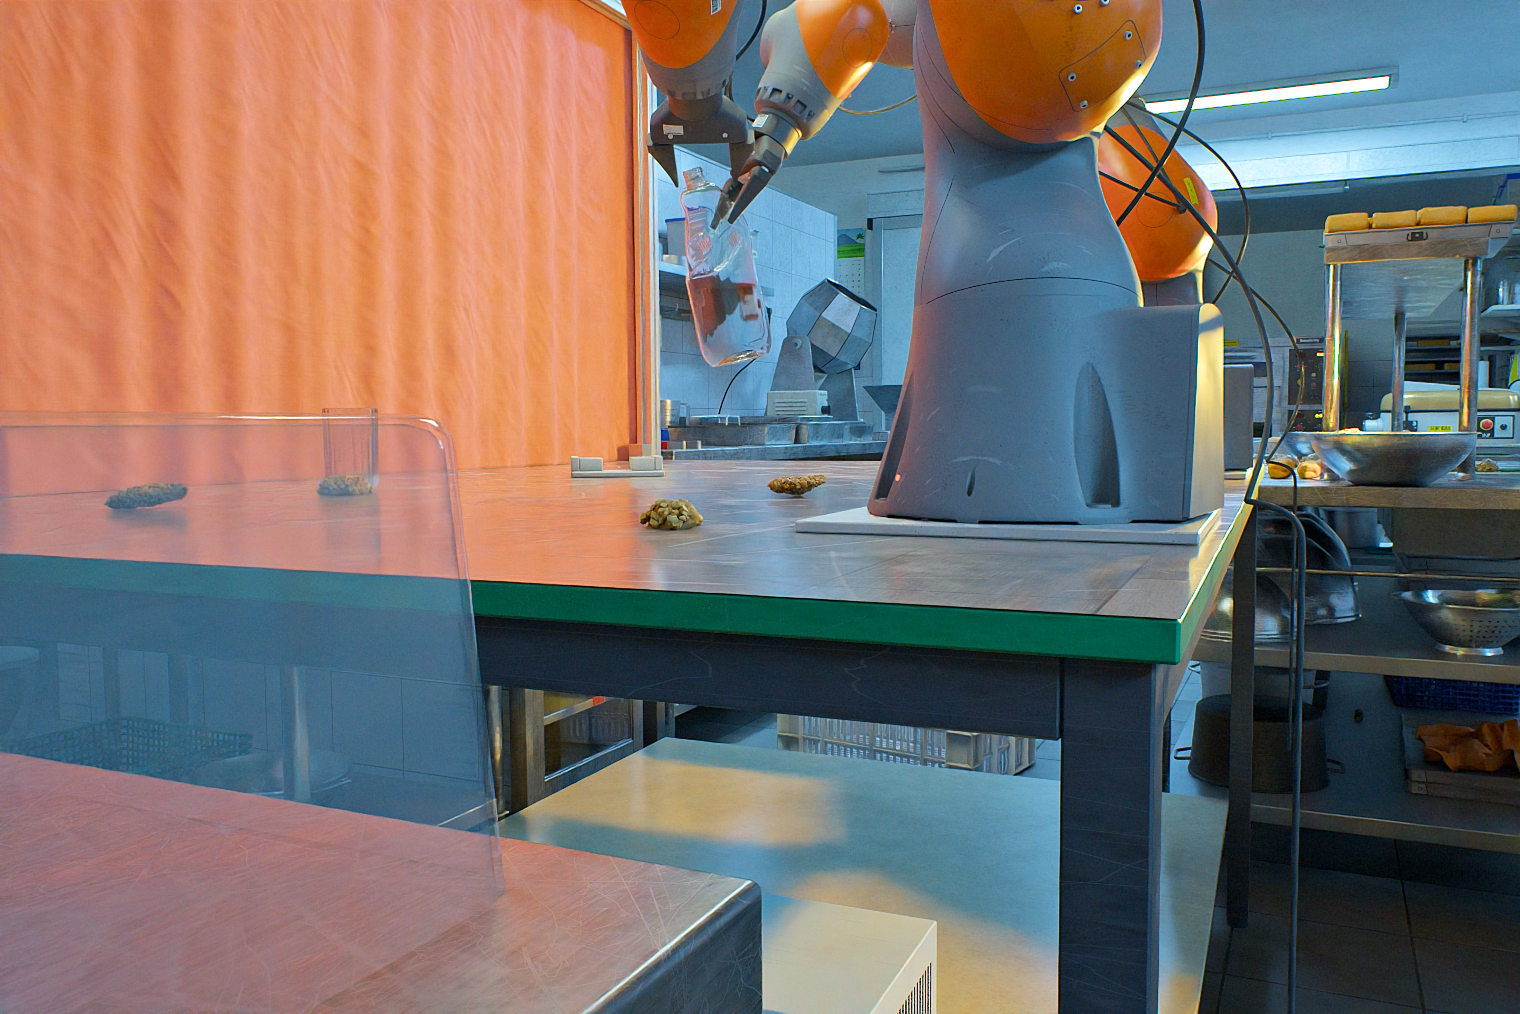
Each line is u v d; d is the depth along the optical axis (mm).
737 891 314
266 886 319
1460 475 2409
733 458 3259
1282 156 5943
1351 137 5873
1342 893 2398
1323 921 2264
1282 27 4657
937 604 513
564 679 601
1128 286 861
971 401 844
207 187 1628
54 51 1421
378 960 274
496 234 2215
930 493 848
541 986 261
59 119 1429
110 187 1487
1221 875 2497
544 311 2356
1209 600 833
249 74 1689
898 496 873
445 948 280
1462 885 2435
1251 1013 1913
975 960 1591
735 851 2003
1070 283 835
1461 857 2592
